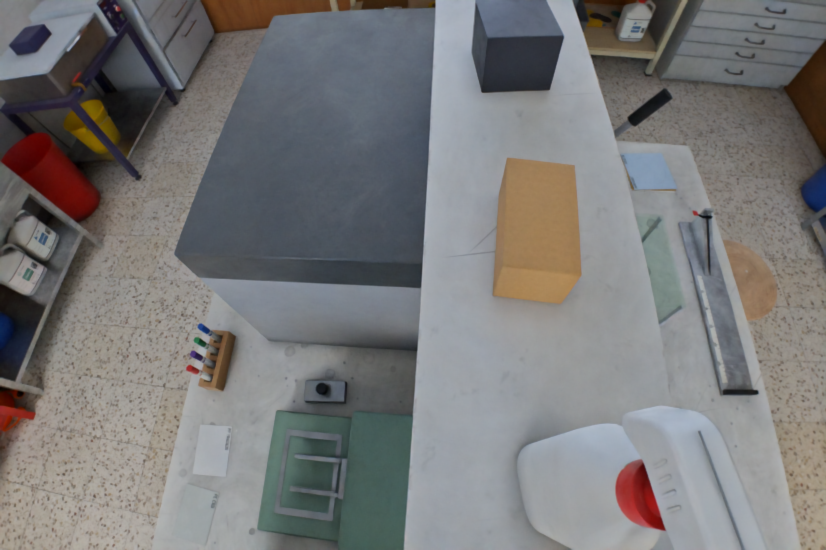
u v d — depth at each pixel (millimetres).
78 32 1992
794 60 2332
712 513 127
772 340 1781
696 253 1045
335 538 771
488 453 358
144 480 1726
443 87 583
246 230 640
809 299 1854
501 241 399
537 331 407
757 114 2471
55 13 2097
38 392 1914
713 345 927
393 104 745
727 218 2114
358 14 906
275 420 889
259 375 1002
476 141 528
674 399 891
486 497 341
